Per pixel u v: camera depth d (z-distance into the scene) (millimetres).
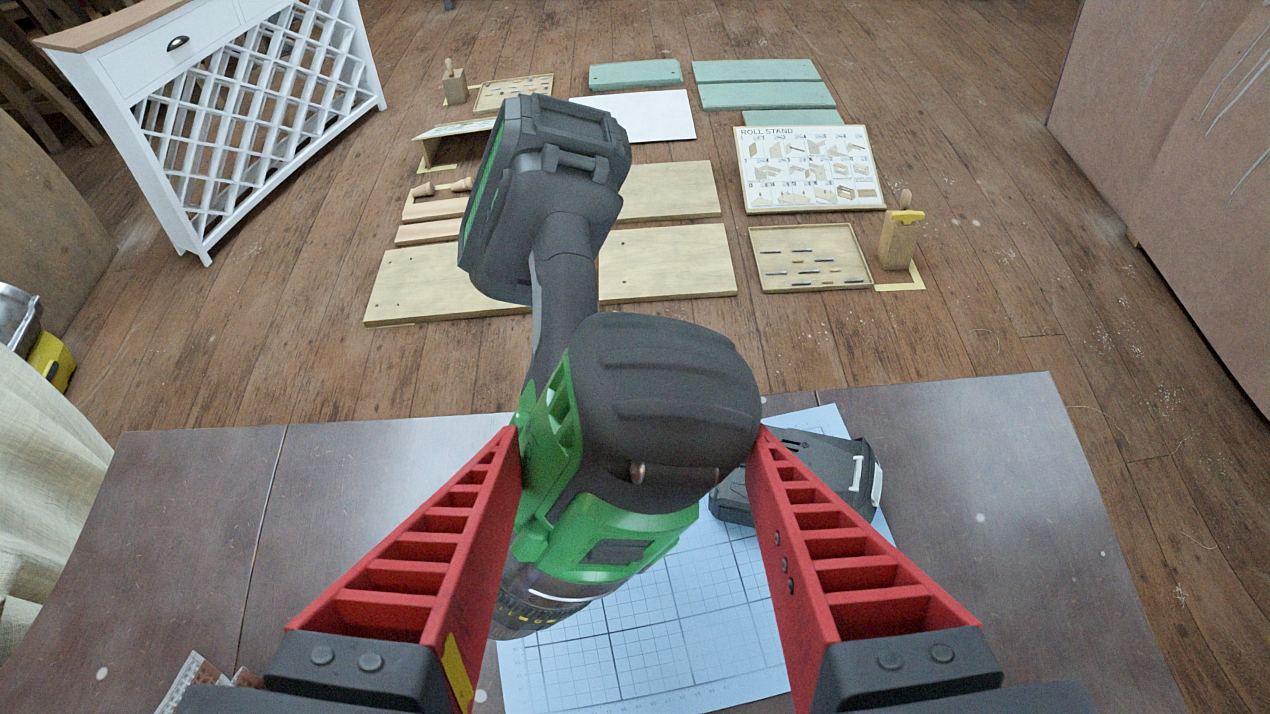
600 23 2854
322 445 567
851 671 98
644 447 162
